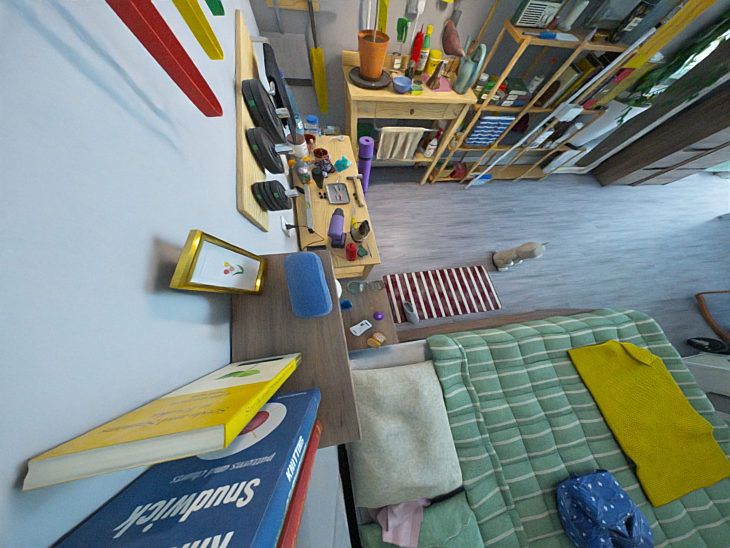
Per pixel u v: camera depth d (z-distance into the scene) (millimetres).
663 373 882
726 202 2279
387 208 1731
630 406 819
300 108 1272
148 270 184
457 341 825
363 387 679
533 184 2032
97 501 124
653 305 1693
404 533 576
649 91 1247
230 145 400
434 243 1663
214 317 260
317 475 373
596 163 2043
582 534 624
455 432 705
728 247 2032
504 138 1490
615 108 1299
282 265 327
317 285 268
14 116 119
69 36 155
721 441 818
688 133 1577
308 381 275
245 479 131
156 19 182
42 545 102
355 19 906
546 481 711
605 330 921
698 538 707
